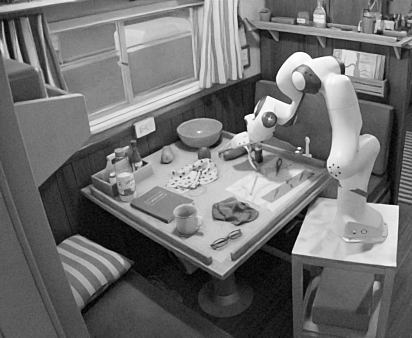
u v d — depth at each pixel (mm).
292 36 2517
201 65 2178
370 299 1648
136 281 1530
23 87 624
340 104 1390
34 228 513
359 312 1582
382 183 2347
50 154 662
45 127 646
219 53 2205
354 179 1485
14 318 477
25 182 494
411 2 4425
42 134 643
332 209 1708
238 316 1919
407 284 2114
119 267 1503
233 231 1450
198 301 2001
